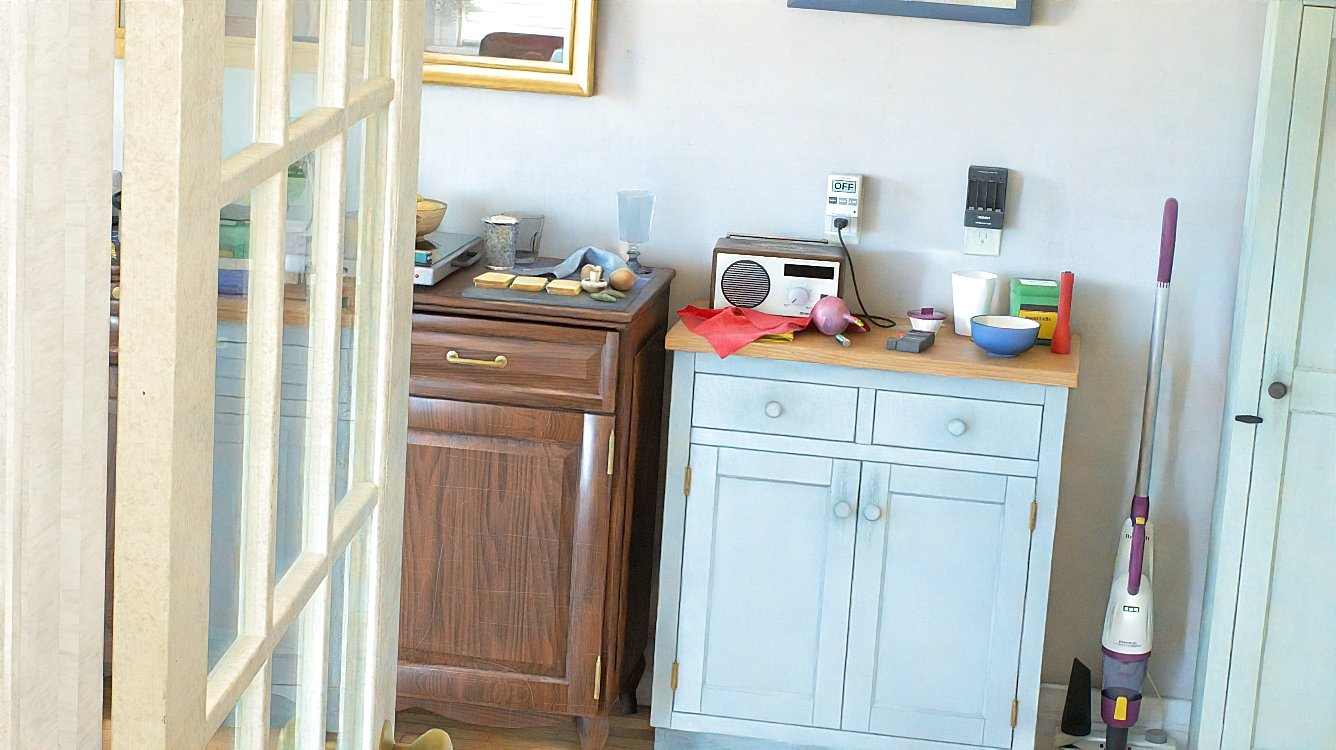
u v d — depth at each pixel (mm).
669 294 5348
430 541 5023
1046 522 4983
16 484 1532
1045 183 5226
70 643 1610
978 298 5148
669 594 5126
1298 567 4921
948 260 5286
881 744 5119
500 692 5059
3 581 1537
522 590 5014
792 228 5322
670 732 5261
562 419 4934
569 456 4952
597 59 5316
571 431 4935
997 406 4954
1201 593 5339
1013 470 4973
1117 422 5297
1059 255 5249
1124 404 5287
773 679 5135
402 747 2575
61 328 1566
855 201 5241
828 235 5307
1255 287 4827
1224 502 4914
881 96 5242
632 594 5219
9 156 1486
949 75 5213
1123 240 5224
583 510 4962
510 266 5201
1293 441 4877
